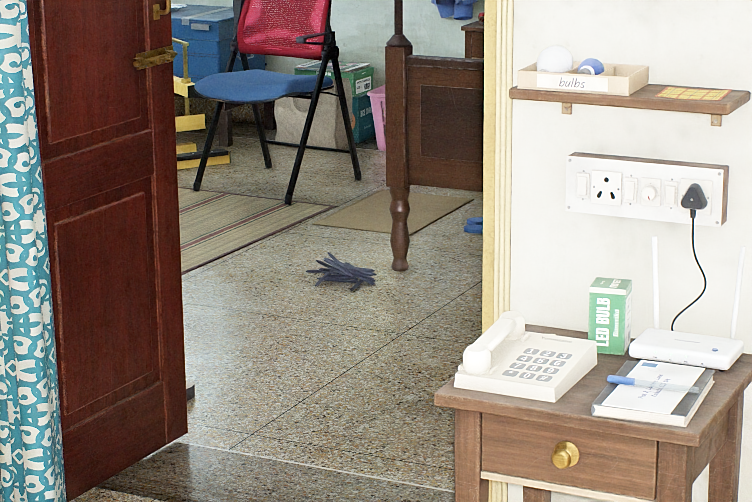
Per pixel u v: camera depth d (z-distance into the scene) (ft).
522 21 9.749
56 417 11.706
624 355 9.554
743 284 9.563
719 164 9.456
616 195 9.605
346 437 14.460
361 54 26.324
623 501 8.789
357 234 20.783
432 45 25.775
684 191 9.429
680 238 9.657
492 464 9.061
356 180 23.520
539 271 10.081
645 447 8.656
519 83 9.379
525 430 8.927
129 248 13.446
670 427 8.505
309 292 18.487
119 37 13.013
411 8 25.777
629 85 9.154
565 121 9.784
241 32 23.154
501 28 9.811
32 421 11.364
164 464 13.927
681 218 9.487
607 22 9.535
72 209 12.789
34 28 12.109
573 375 9.086
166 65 13.575
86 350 13.108
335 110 25.166
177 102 27.932
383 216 21.554
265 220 21.432
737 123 9.356
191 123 24.328
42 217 11.347
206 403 15.266
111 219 13.194
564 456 8.751
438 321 17.481
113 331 13.388
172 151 13.787
